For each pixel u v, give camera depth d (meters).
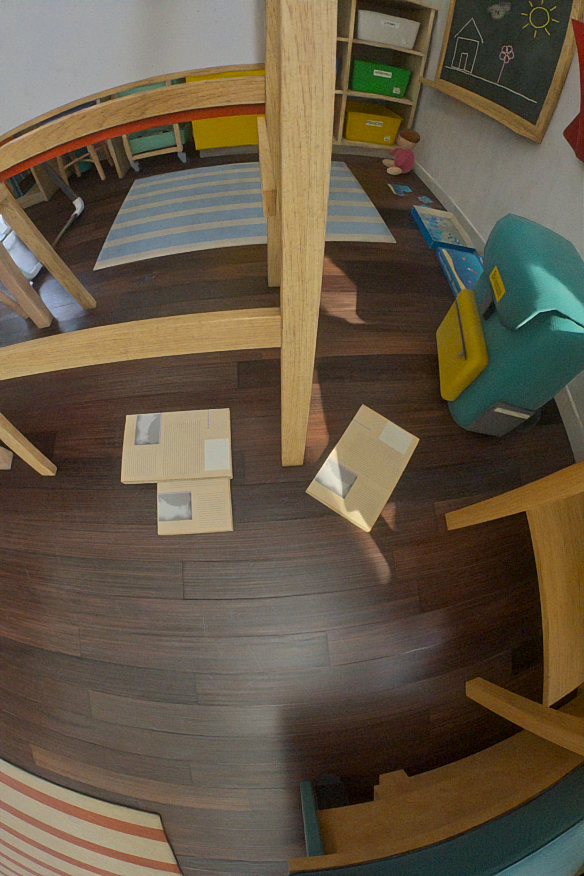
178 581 0.524
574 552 0.334
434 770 0.312
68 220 0.988
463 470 0.611
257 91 0.301
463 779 0.245
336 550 0.551
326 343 0.735
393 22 0.559
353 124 1.098
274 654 0.473
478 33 0.378
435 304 0.802
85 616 0.483
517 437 0.641
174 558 0.541
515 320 0.387
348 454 0.606
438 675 0.443
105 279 0.843
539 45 0.226
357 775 0.356
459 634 0.475
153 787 0.328
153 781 0.336
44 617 0.471
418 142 1.090
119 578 0.520
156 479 0.564
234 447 0.630
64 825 0.203
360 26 0.609
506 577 0.515
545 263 0.344
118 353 0.346
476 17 0.321
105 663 0.447
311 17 0.096
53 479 0.593
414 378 0.700
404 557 0.543
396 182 1.130
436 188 1.069
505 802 0.141
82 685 0.420
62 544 0.538
